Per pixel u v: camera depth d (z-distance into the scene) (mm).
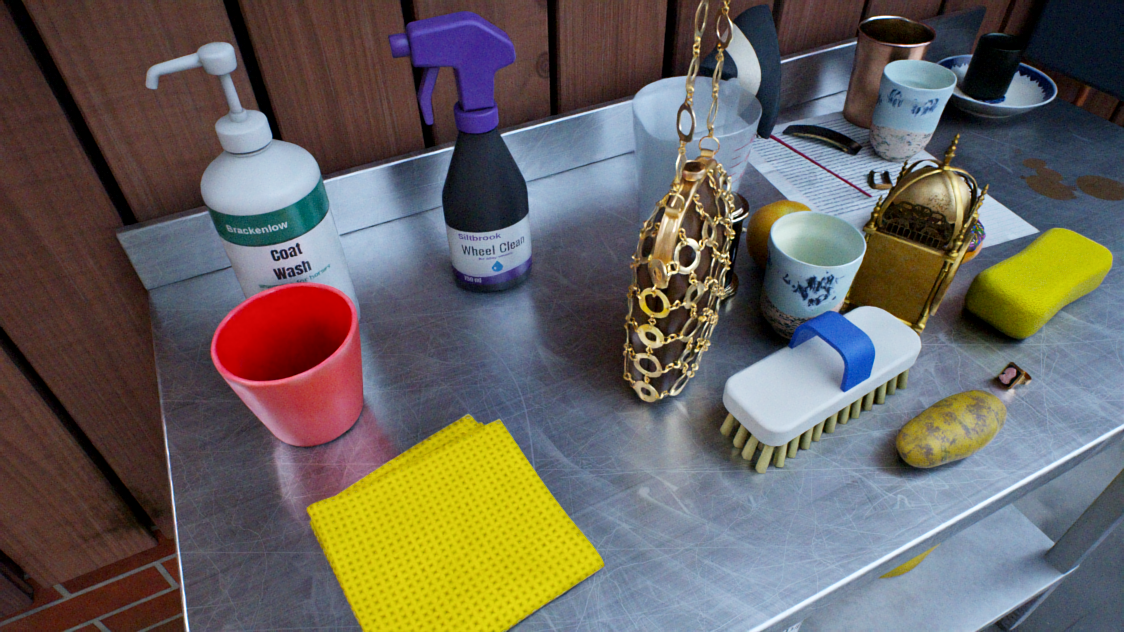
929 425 540
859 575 491
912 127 815
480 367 636
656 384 576
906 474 547
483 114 590
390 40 542
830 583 486
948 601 1117
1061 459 554
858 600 1121
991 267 654
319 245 586
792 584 486
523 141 809
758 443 571
